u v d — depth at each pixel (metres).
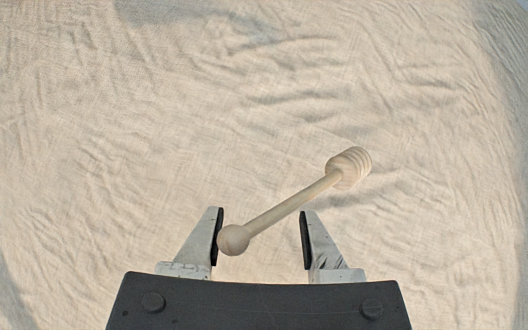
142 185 0.269
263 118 0.278
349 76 0.286
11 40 0.289
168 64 0.284
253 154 0.274
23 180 0.267
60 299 0.252
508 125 0.286
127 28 0.290
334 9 0.296
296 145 0.276
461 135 0.282
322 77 0.285
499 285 0.261
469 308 0.257
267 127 0.277
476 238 0.268
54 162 0.270
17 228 0.260
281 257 0.264
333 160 0.162
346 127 0.279
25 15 0.295
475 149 0.280
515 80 0.296
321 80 0.285
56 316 0.249
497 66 0.296
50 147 0.272
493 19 0.308
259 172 0.271
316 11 0.295
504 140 0.283
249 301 0.071
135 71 0.283
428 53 0.293
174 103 0.279
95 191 0.268
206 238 0.115
